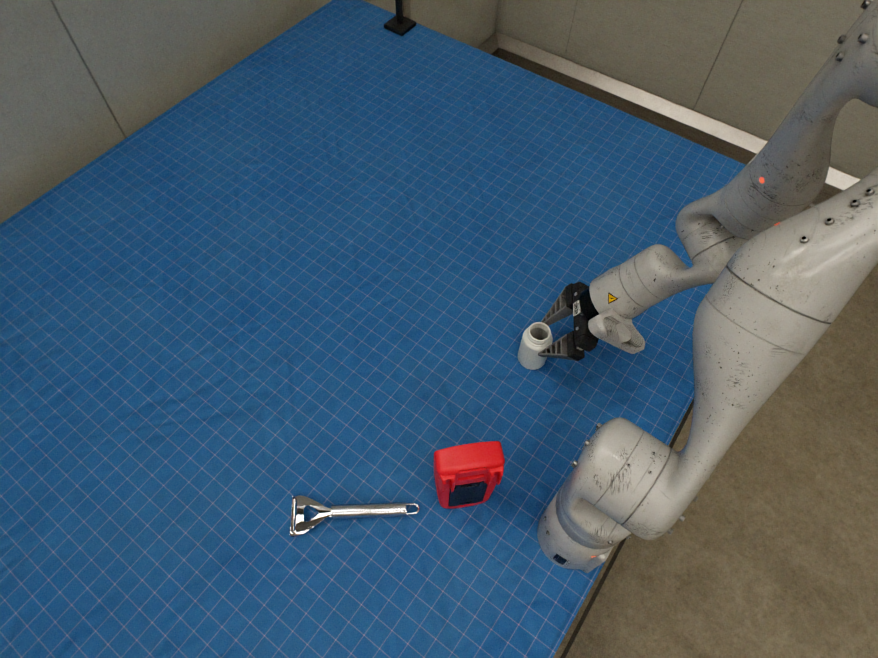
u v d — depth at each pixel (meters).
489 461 0.699
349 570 0.800
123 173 1.210
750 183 0.563
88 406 0.929
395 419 0.919
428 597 0.782
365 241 1.112
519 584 0.791
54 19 1.091
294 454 0.888
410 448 0.894
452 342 0.994
